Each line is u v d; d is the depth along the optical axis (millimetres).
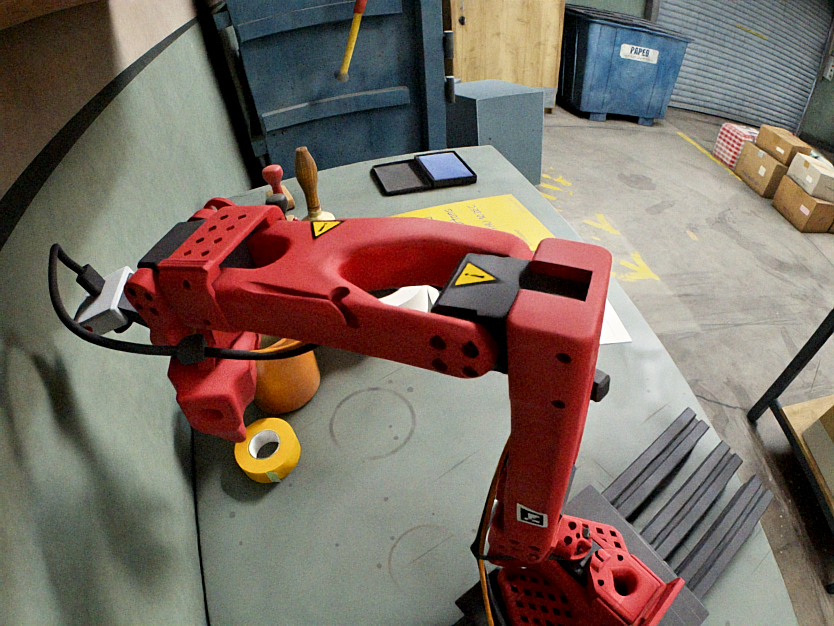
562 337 110
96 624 225
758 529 370
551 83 2307
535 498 177
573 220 1966
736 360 1591
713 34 1907
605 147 2343
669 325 1670
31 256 198
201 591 390
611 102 2364
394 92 1047
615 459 408
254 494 421
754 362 1585
